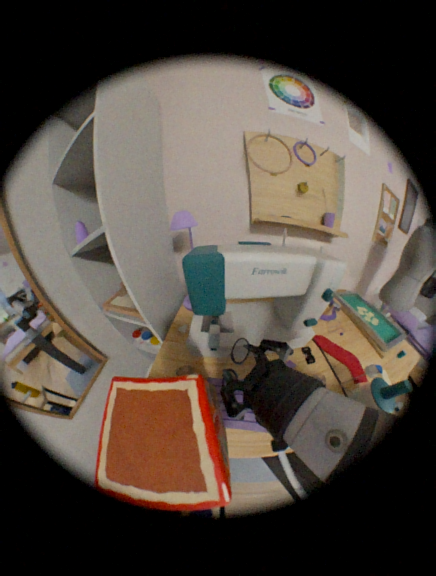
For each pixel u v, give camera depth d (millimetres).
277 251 151
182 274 582
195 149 226
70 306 230
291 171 206
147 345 579
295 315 198
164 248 409
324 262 117
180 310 477
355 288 400
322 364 163
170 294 473
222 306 195
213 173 291
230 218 395
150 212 285
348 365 111
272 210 325
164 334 399
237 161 245
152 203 283
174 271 512
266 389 64
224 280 168
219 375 224
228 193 335
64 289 206
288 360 217
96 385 236
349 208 190
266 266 149
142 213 250
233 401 98
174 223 281
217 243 466
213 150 225
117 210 162
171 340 335
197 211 395
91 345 299
